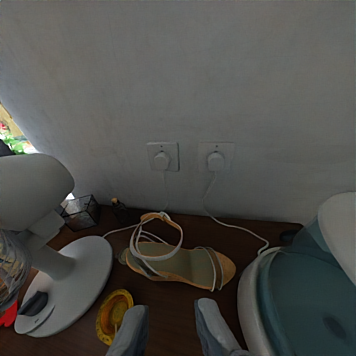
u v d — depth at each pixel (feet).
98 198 1.537
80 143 1.050
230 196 1.098
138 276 0.797
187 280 0.694
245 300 0.500
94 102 0.809
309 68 0.522
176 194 1.211
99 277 0.754
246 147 0.807
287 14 0.443
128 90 0.729
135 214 1.284
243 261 0.826
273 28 0.473
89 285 0.710
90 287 0.705
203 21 0.500
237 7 0.458
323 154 0.731
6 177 0.406
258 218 1.207
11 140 1.807
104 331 0.546
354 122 0.602
